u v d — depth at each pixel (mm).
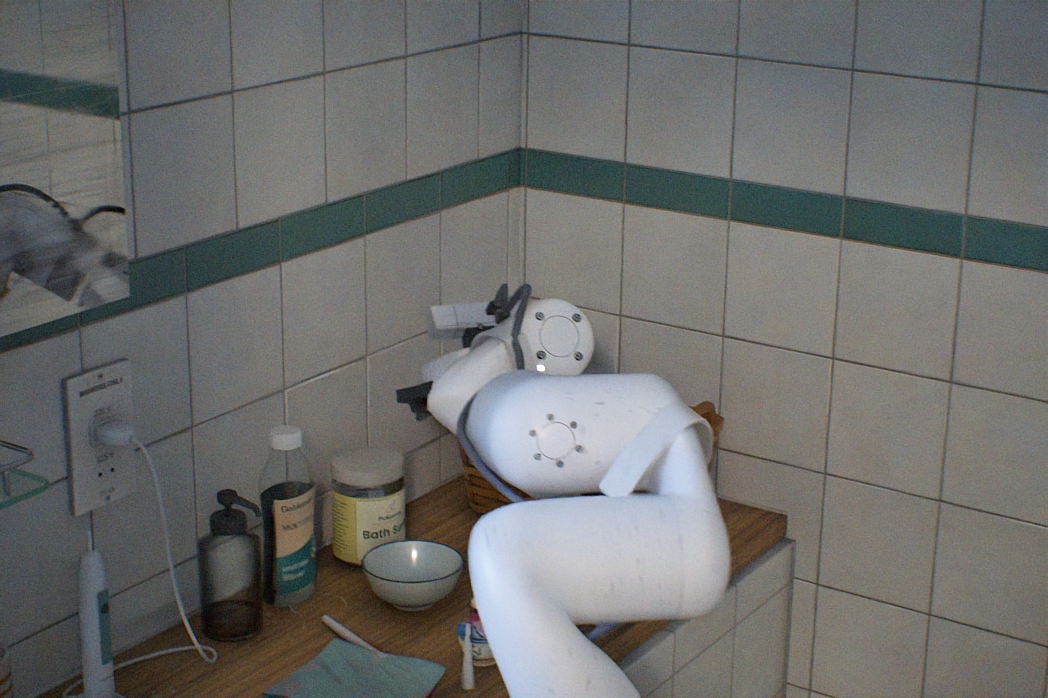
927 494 2212
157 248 1886
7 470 1610
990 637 2212
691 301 2330
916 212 2130
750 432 2330
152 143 1853
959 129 2076
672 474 1254
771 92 2195
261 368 2060
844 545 2294
